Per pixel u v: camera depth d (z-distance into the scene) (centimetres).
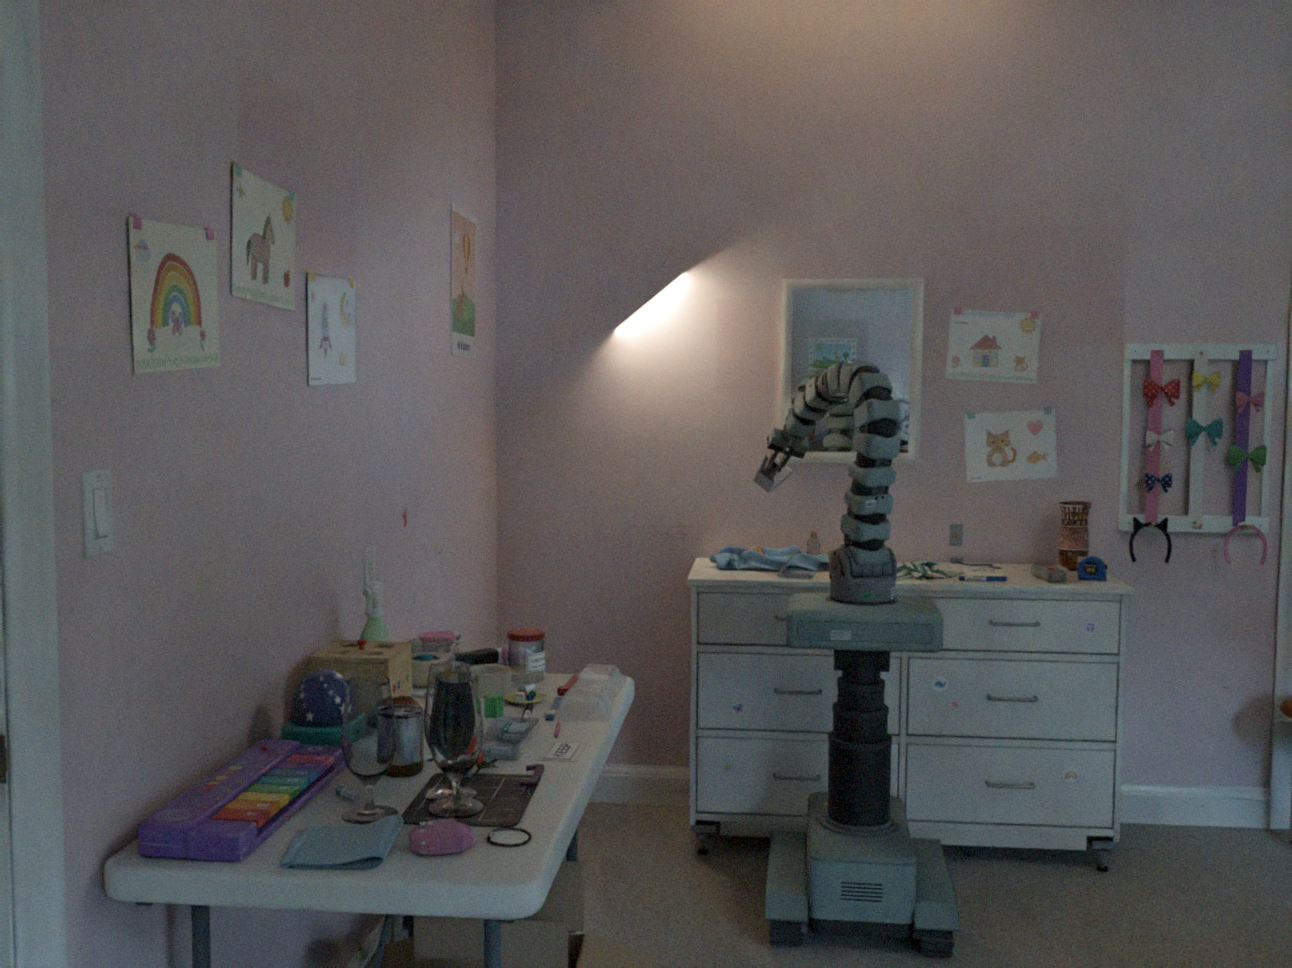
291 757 201.6
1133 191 389.1
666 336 406.9
